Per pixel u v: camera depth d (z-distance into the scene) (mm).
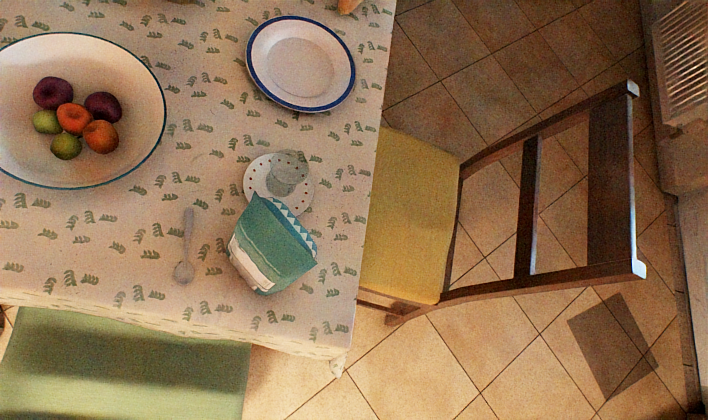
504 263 1765
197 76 776
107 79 701
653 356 1848
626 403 1741
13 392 809
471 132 1912
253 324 683
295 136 799
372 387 1469
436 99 1908
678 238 2092
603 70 2291
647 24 2475
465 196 1804
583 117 967
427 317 1601
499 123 1974
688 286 2003
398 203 1157
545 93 2116
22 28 711
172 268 672
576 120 980
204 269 685
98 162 670
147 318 670
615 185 828
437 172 1221
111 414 838
